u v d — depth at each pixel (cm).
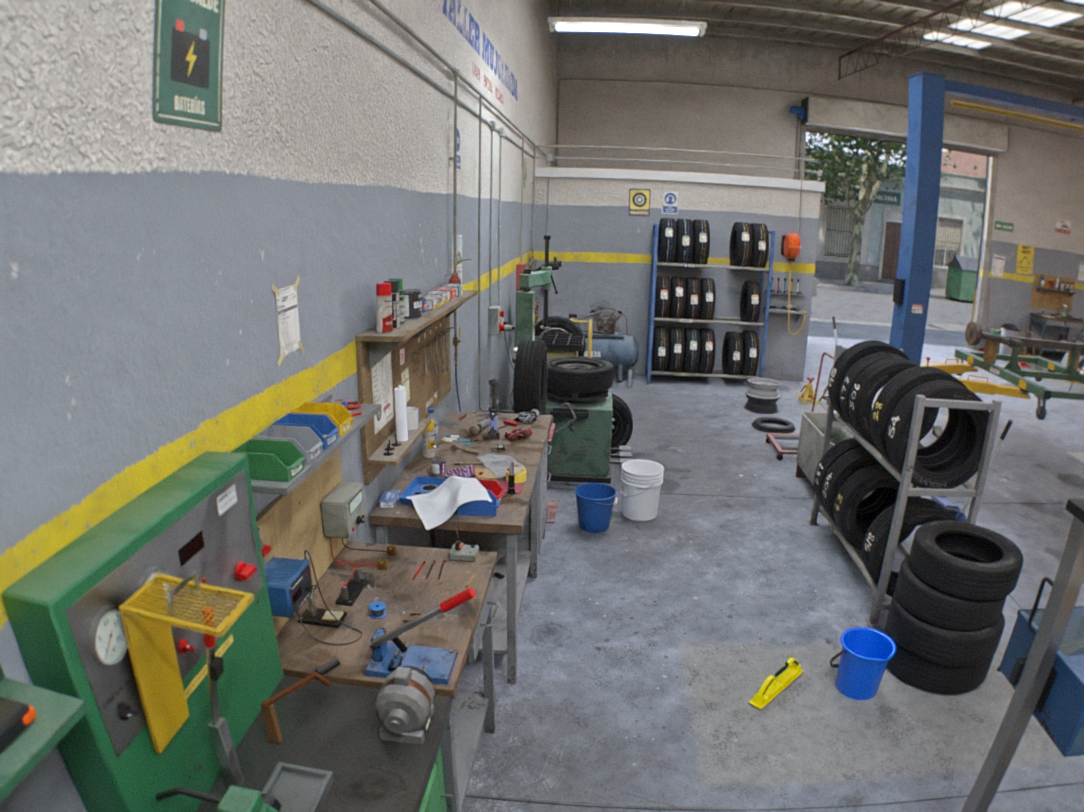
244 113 163.6
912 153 519.1
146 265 130.7
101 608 102.6
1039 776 229.9
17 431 96.2
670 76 1140.8
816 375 946.4
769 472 578.1
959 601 277.5
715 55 1121.7
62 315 106.1
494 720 275.7
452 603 173.9
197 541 135.2
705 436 670.0
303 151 202.8
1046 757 239.6
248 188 171.3
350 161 243.7
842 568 415.5
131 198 122.6
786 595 385.9
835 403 432.0
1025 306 1197.2
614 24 487.9
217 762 138.8
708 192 843.8
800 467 552.9
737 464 595.9
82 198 107.6
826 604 375.1
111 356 121.6
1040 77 982.4
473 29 436.7
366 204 265.4
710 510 501.9
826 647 334.7
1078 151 1091.0
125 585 109.9
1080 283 1168.7
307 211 210.8
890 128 1087.9
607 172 843.5
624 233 868.8
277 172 187.0
